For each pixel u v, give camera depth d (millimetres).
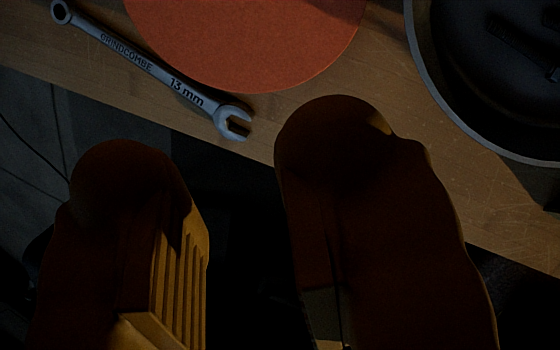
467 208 277
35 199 2488
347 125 79
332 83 255
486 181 259
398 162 84
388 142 83
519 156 194
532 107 202
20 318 3045
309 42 220
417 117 249
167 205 88
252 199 1770
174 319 80
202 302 100
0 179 2537
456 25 193
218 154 1674
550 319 643
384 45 228
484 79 204
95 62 306
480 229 284
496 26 179
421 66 186
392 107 251
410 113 249
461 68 204
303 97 268
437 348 59
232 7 221
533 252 279
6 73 1818
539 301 686
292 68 233
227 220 1911
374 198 79
